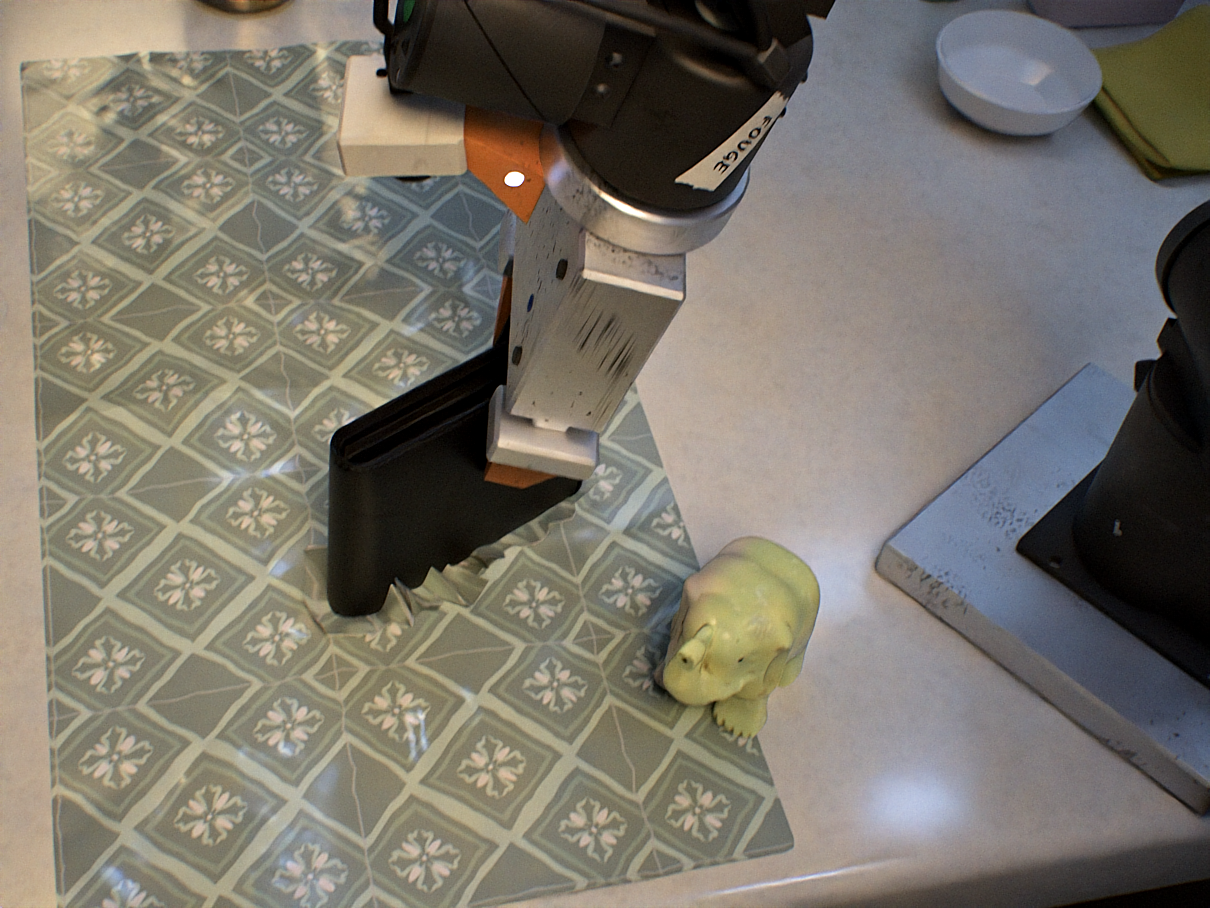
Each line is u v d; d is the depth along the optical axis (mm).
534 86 466
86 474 669
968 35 902
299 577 648
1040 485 703
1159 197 865
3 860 563
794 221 819
